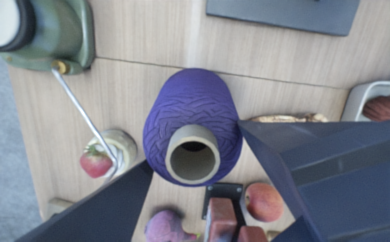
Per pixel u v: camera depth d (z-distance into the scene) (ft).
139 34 0.780
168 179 0.400
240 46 0.820
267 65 0.855
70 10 0.650
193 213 1.130
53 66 0.633
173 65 0.831
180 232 0.981
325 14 0.755
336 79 0.897
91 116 0.887
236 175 1.054
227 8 0.727
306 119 0.823
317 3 0.740
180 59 0.824
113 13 0.749
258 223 1.191
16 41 0.507
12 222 4.481
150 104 0.885
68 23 0.626
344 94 0.926
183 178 0.329
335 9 0.751
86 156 0.733
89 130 0.911
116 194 0.308
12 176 4.059
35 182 0.991
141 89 0.858
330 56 0.858
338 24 0.771
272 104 0.921
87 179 1.004
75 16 0.671
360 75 0.898
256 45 0.823
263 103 0.917
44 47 0.588
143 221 1.128
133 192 0.343
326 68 0.876
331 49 0.848
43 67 0.740
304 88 0.903
